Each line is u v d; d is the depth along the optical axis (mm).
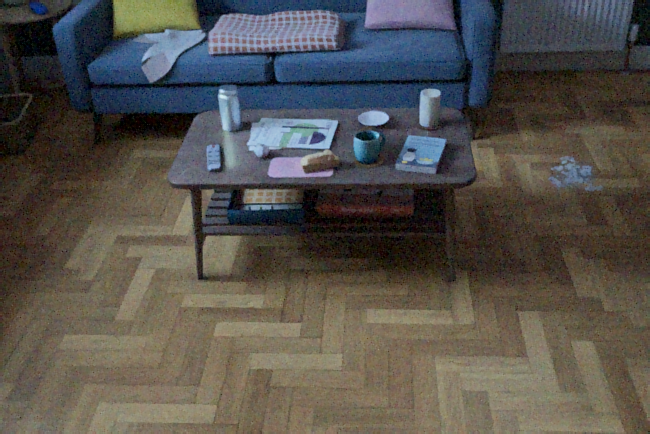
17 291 2502
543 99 3637
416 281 2456
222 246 2677
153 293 2461
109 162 3268
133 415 2010
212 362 2172
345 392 2049
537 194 2888
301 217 2468
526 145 3237
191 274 2542
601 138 3263
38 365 2192
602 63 3903
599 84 3763
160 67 3121
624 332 2205
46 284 2529
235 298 2420
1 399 2081
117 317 2364
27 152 3385
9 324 2357
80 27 3133
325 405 2011
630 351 2137
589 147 3197
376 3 3296
